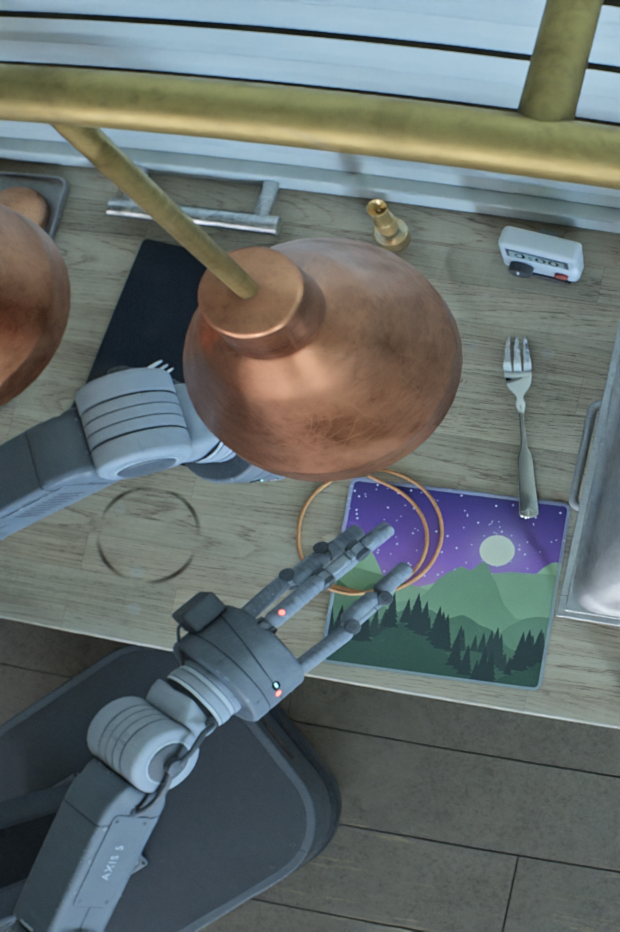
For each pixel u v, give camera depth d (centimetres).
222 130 42.7
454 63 108.5
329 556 128.4
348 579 136.6
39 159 138.9
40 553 137.1
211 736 199.9
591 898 223.2
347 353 79.2
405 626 136.2
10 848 164.2
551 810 224.6
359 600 126.5
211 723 114.9
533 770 225.1
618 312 139.2
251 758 199.7
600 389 138.5
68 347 139.0
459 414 138.3
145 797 113.1
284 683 117.9
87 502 137.6
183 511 137.5
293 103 42.1
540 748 225.5
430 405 88.2
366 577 136.6
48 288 89.3
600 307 139.3
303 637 136.4
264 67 114.3
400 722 225.8
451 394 90.8
